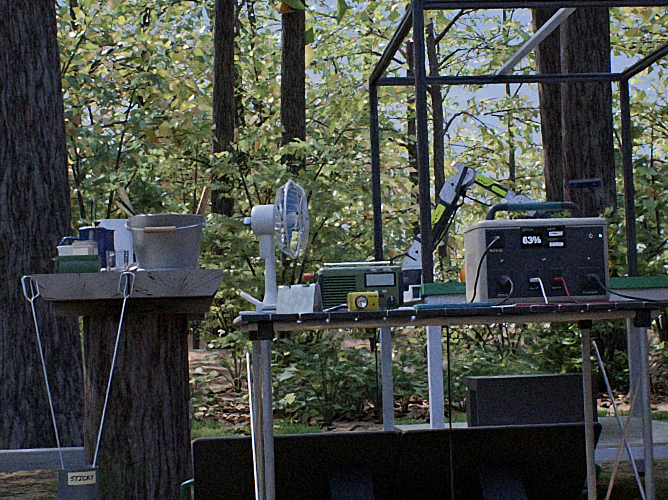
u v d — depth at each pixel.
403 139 14.346
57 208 7.540
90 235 4.661
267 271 3.012
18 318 7.402
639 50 42.244
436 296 4.113
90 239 4.659
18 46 7.503
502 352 14.745
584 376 3.327
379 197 5.376
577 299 3.155
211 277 4.106
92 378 4.195
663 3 4.215
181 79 34.571
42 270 7.466
